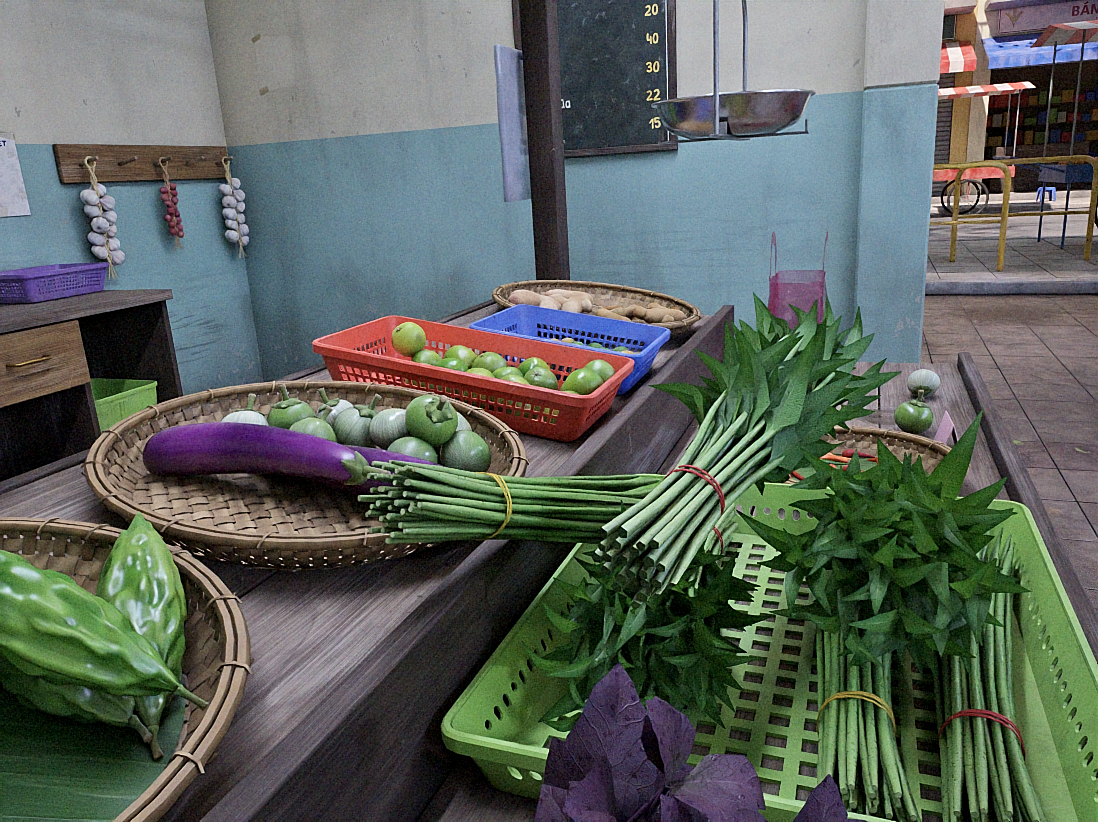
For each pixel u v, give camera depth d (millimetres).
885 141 2419
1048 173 8217
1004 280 6264
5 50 2448
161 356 2563
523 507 583
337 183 3167
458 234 3045
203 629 517
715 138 1346
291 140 3187
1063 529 2369
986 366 4204
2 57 2440
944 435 1066
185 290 3135
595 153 2763
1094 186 6954
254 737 458
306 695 494
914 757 536
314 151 3165
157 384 2602
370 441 814
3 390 2034
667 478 534
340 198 3181
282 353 3487
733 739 563
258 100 3191
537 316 1293
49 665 408
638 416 984
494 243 3004
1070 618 588
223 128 3280
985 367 4186
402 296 3202
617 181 2782
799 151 2555
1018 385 3833
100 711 433
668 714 241
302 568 619
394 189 3088
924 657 539
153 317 2531
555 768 263
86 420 2306
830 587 610
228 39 3164
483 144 2915
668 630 511
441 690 540
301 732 426
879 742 498
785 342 629
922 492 513
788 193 2600
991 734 500
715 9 1165
